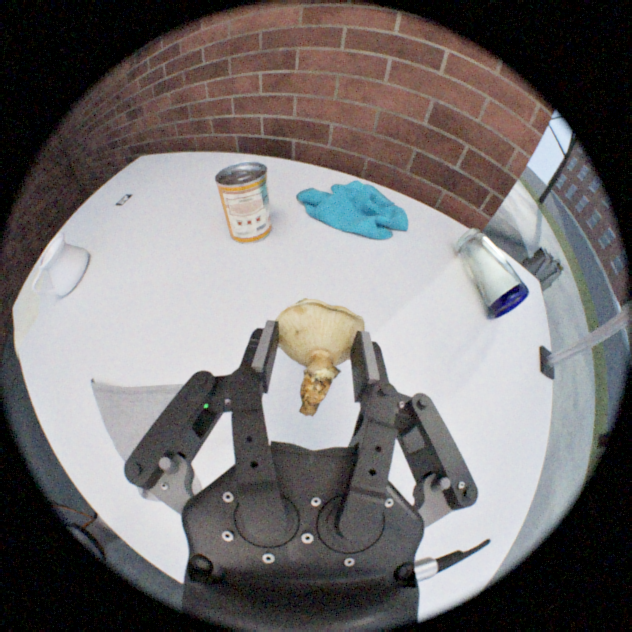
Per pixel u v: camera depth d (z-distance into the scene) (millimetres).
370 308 285
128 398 202
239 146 525
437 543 142
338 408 228
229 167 249
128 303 263
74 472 127
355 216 355
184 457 67
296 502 52
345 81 270
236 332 258
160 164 484
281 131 444
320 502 52
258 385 85
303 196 349
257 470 54
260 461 57
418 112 274
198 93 352
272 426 214
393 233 358
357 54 197
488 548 115
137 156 657
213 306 271
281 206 368
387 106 293
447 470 59
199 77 295
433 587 95
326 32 155
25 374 160
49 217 894
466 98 186
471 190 362
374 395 87
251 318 268
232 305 274
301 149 479
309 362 125
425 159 365
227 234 330
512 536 112
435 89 207
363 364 104
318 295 288
